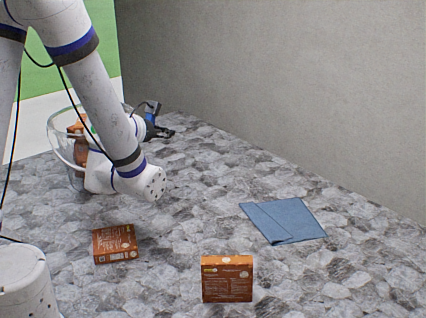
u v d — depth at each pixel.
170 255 1.444
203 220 1.602
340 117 2.058
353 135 2.033
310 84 2.133
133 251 1.419
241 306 1.254
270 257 1.428
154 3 2.893
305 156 2.297
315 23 2.005
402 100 1.797
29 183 1.831
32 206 1.688
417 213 1.897
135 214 1.638
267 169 1.902
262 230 1.527
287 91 2.258
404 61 1.740
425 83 1.701
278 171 1.886
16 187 1.806
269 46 2.257
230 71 2.536
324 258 1.419
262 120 2.459
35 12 0.931
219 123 2.755
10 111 1.050
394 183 1.942
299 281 1.334
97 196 1.743
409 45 1.704
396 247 1.455
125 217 1.623
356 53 1.893
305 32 2.062
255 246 1.476
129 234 1.476
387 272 1.357
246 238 1.512
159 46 2.996
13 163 1.978
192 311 1.241
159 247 1.478
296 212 1.632
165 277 1.357
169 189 1.779
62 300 1.278
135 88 3.406
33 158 2.016
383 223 1.568
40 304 0.946
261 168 1.910
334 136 2.118
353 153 2.063
